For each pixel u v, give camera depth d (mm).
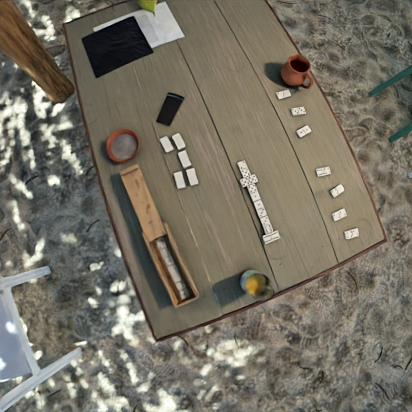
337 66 1635
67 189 1495
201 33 812
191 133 761
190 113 769
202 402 1340
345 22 1695
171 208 732
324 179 748
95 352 1370
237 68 793
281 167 751
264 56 802
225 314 699
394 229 1486
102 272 1439
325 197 740
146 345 1385
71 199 1488
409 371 1367
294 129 767
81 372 1350
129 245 717
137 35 808
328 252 720
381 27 1697
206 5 832
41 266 1437
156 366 1369
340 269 1450
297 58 718
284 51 807
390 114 1598
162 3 831
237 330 1404
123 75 787
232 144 758
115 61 793
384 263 1456
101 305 1412
